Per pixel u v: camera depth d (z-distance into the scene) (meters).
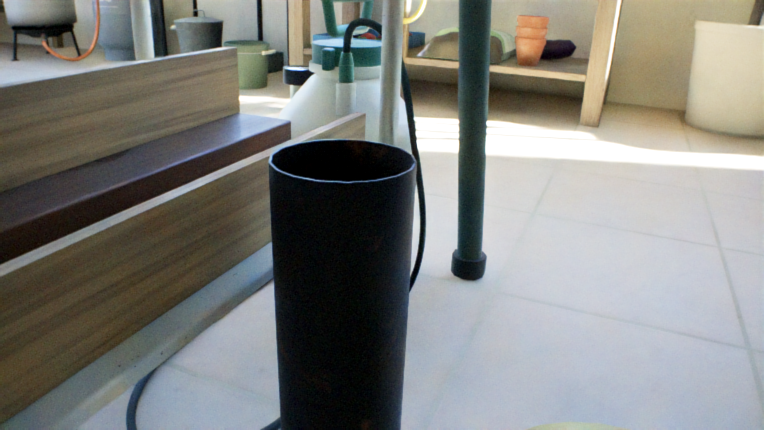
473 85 0.668
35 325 0.258
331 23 0.655
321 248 0.328
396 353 0.380
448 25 2.388
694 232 1.031
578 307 0.773
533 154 1.472
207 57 0.552
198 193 0.350
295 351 0.365
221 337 0.679
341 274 0.333
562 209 1.115
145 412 0.555
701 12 2.004
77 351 0.284
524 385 0.617
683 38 2.056
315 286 0.338
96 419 0.542
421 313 0.747
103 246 0.288
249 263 0.407
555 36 2.234
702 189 1.264
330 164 0.400
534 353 0.673
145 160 0.451
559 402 0.593
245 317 0.722
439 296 0.789
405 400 0.589
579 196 1.188
